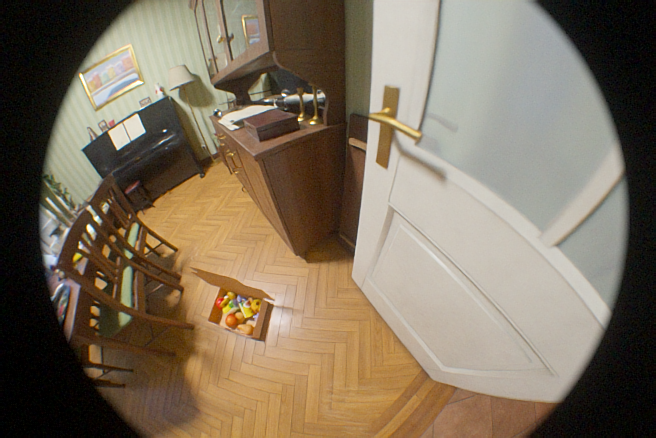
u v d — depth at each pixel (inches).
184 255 47.49
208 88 71.45
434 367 21.24
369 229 23.51
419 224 14.53
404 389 23.35
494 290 9.04
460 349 14.39
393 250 20.69
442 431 14.62
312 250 49.31
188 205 66.70
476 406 16.39
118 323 14.39
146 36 27.74
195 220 59.44
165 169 69.29
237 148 31.25
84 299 9.67
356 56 19.06
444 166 10.21
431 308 17.63
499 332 9.09
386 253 23.02
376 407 21.32
